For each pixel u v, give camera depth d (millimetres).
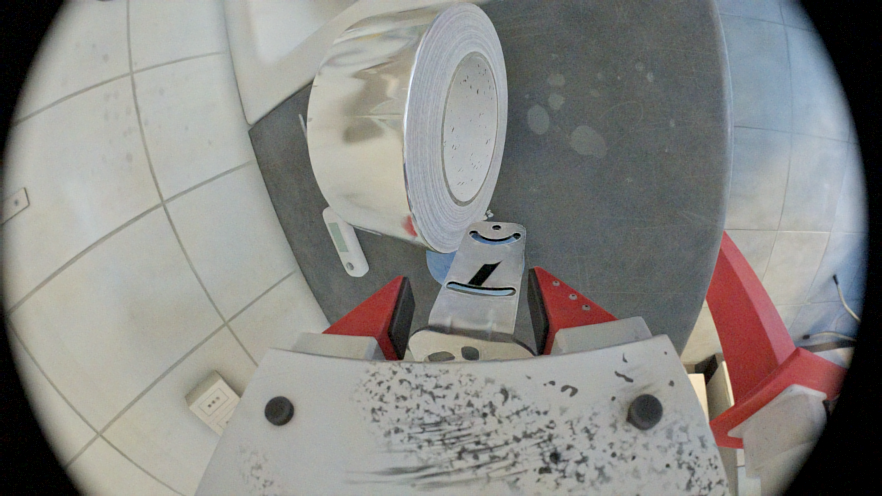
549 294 82
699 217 138
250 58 281
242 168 360
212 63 281
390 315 88
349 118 90
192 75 258
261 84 294
